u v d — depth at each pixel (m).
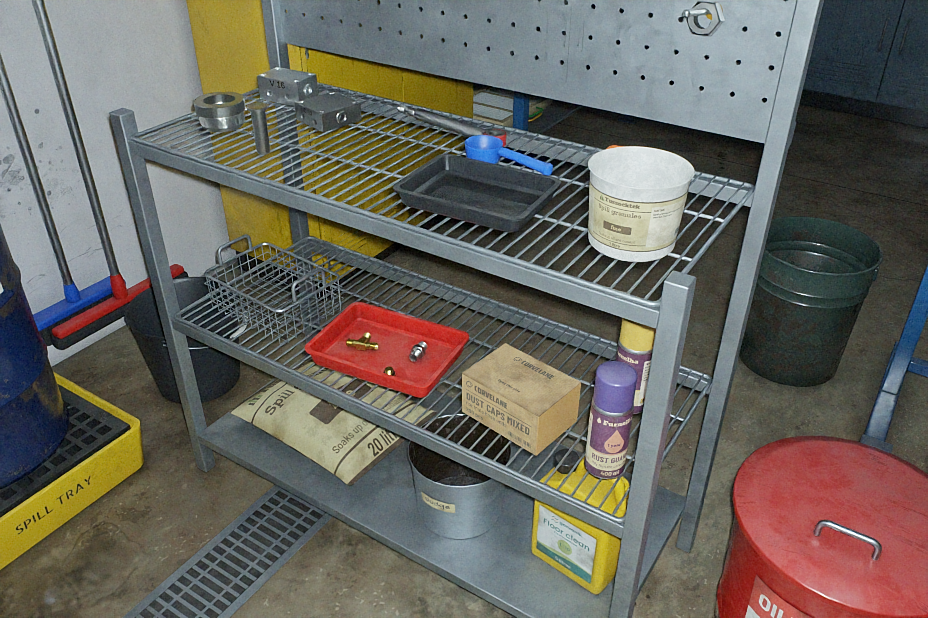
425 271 2.743
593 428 1.264
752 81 1.234
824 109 4.101
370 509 1.689
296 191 1.289
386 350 1.590
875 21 3.745
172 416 2.118
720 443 2.042
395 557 1.740
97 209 2.112
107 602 1.642
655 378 1.061
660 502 1.709
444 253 1.172
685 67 1.281
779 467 1.299
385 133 1.492
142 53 2.234
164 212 2.465
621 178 1.162
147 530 1.799
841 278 2.019
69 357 2.330
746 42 1.213
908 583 1.114
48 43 1.875
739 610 1.301
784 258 2.335
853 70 3.888
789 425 2.100
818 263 2.317
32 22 1.954
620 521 1.237
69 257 2.235
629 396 1.216
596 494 1.431
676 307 0.992
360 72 2.320
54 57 1.894
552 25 1.373
